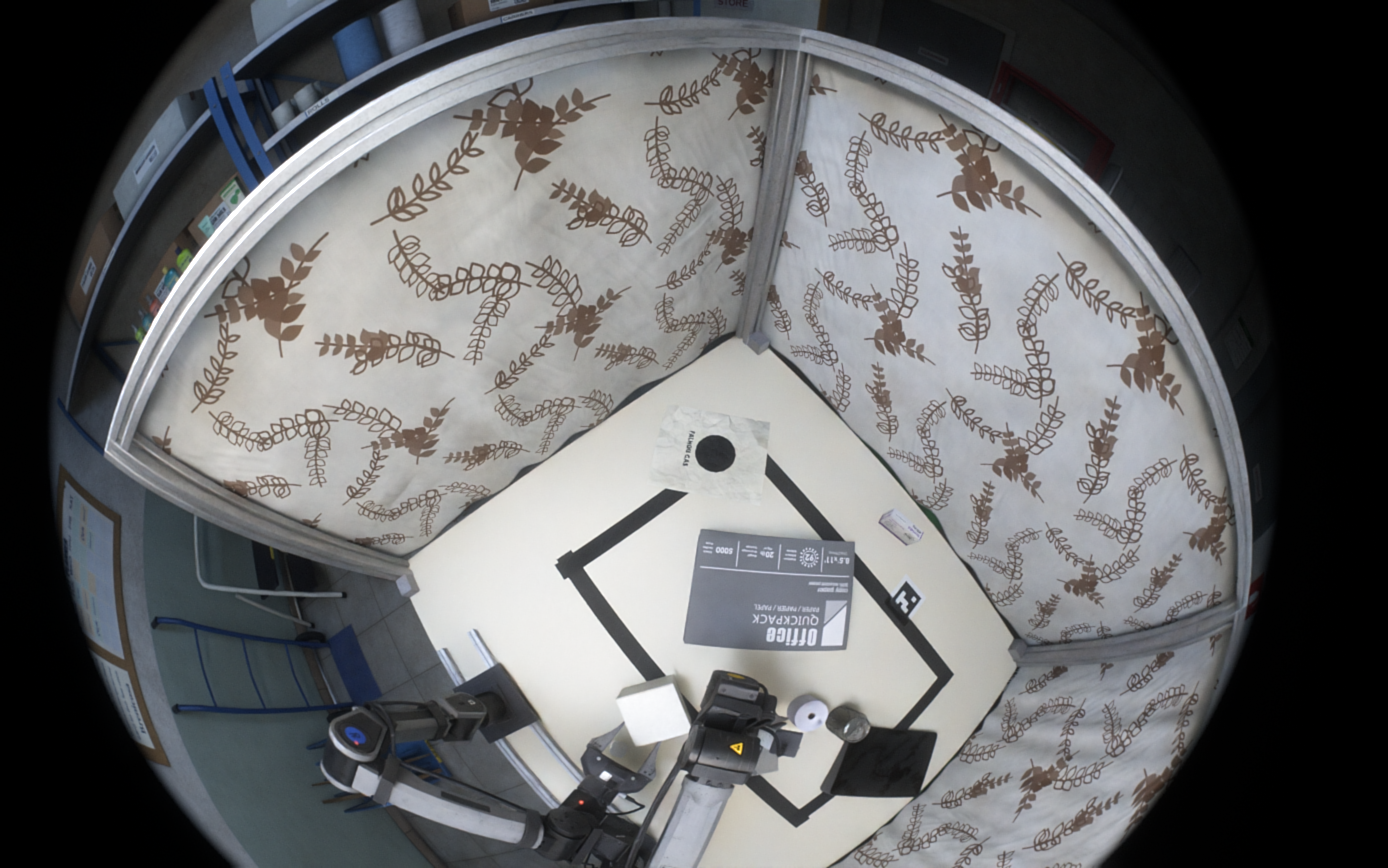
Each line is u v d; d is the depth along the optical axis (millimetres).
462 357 467
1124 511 245
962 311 426
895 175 385
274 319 226
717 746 280
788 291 755
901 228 437
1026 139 169
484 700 505
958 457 568
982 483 551
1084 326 246
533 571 704
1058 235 226
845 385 770
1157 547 169
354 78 435
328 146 143
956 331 456
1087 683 253
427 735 337
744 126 448
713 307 821
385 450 485
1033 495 429
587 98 300
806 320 771
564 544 729
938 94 219
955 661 560
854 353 693
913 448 681
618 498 770
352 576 1401
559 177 371
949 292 427
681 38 241
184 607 416
